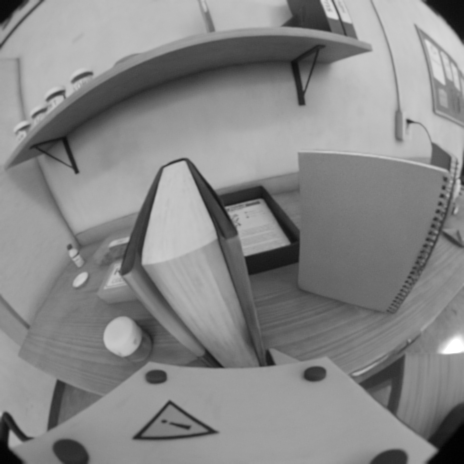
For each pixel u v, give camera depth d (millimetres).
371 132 486
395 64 290
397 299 168
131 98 404
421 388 99
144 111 433
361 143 513
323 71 380
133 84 312
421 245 121
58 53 230
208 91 422
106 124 433
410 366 147
